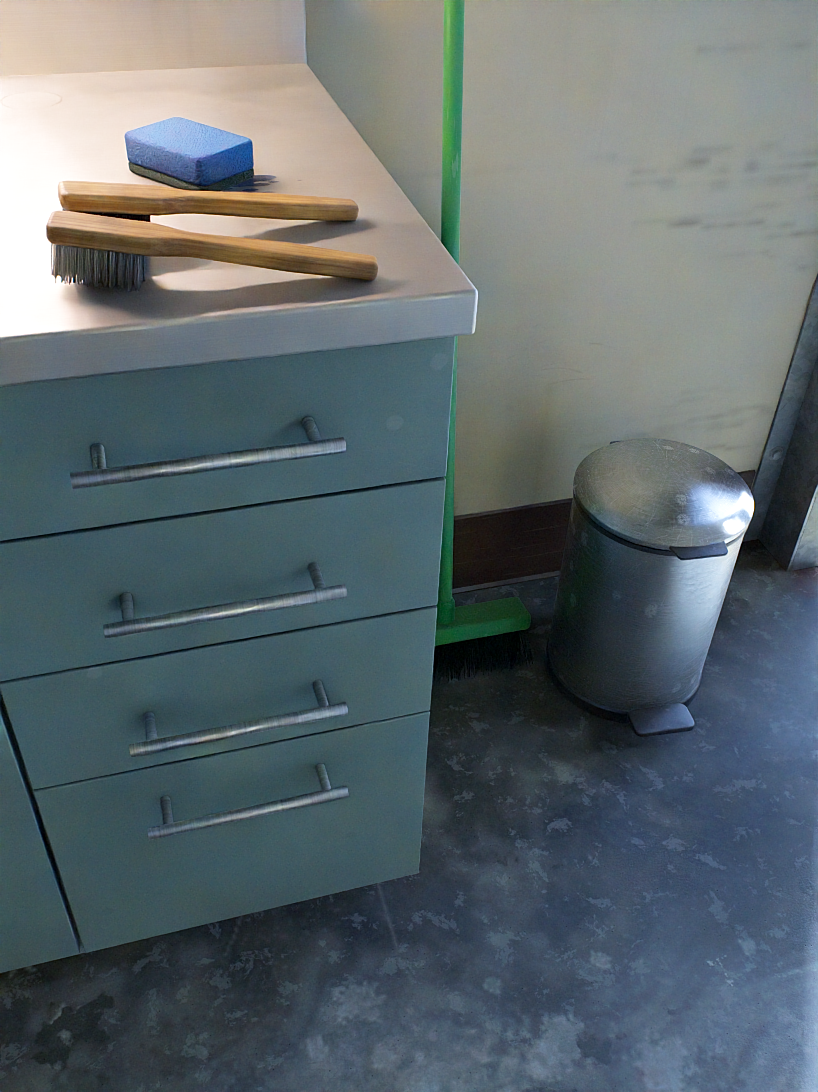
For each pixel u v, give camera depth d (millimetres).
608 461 1452
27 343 659
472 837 1408
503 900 1336
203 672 933
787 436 1788
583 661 1540
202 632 902
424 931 1299
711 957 1285
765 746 1550
